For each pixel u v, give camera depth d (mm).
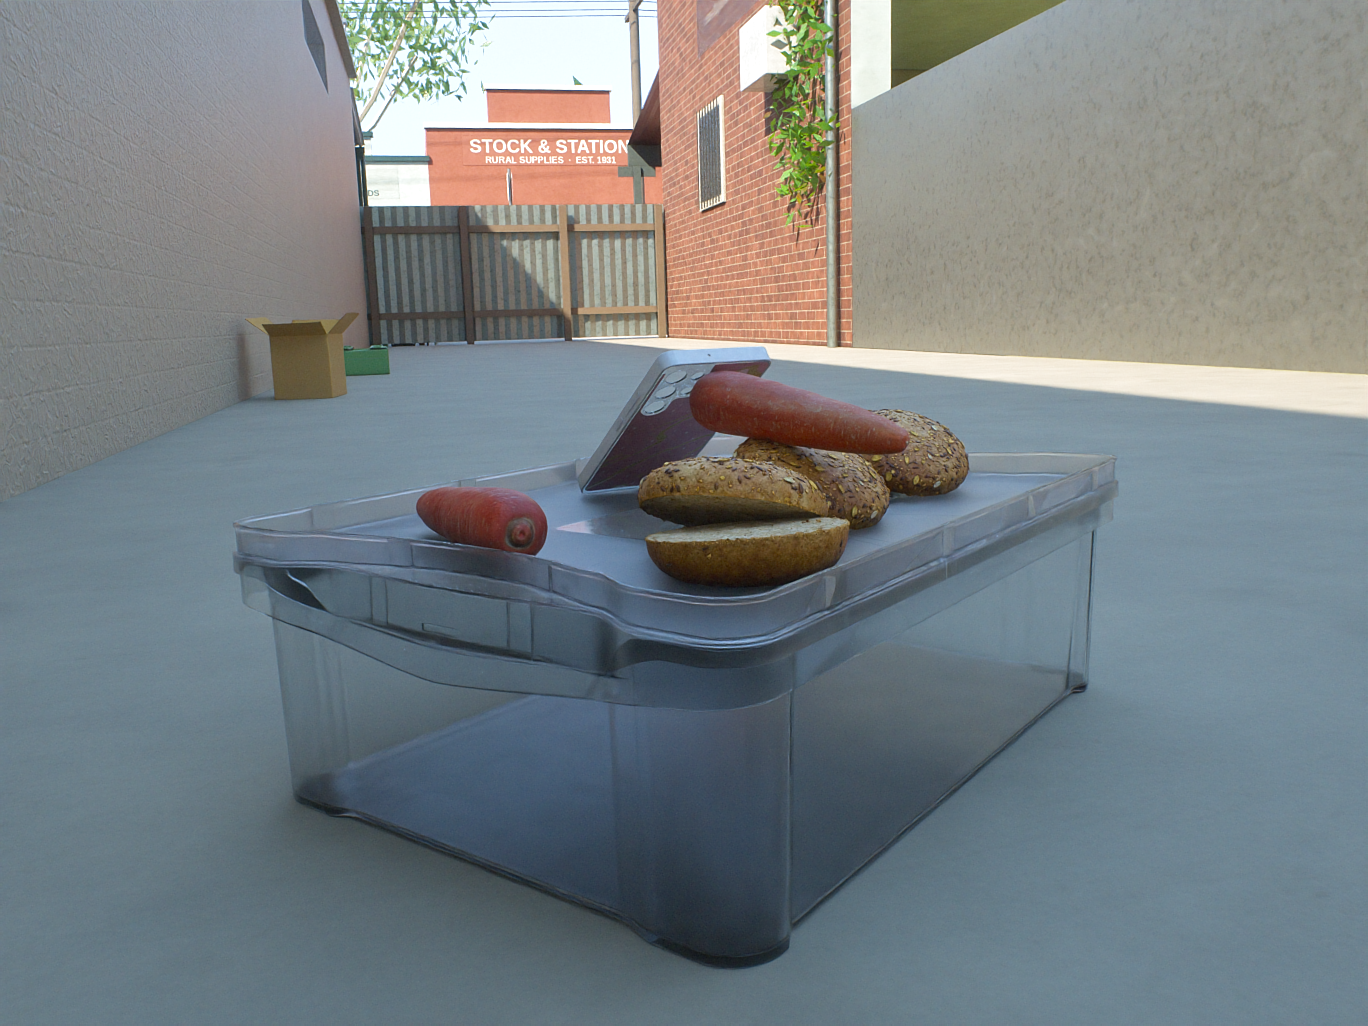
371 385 5284
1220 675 836
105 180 2676
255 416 3609
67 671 932
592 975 478
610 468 786
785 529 534
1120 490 1678
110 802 669
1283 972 465
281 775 702
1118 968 472
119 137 2831
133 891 562
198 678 903
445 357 9347
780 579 512
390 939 511
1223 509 1501
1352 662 857
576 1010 454
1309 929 496
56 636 1042
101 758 739
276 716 809
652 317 15454
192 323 3567
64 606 1156
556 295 15109
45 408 2152
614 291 15280
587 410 3452
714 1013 449
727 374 686
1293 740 709
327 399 4353
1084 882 543
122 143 2856
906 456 758
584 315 15246
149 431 2933
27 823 644
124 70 2926
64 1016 460
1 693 880
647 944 500
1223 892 530
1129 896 529
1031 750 706
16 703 855
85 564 1364
